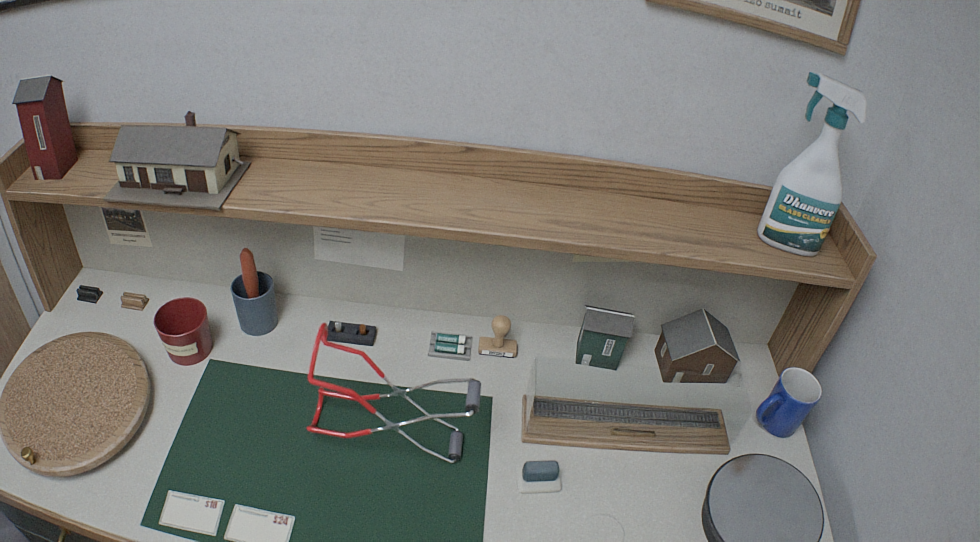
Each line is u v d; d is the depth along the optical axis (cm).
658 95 82.0
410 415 90.2
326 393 86.4
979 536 47.3
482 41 79.3
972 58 56.3
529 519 78.5
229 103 87.3
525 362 100.7
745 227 86.7
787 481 79.2
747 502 76.5
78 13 76.6
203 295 106.1
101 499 72.0
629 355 103.6
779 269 79.5
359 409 90.2
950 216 64.4
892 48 70.9
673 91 81.3
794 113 80.8
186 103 87.5
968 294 59.5
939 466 59.9
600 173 88.1
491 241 80.4
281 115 88.4
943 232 66.0
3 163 78.4
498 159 88.0
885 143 81.3
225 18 78.3
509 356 100.6
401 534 75.0
